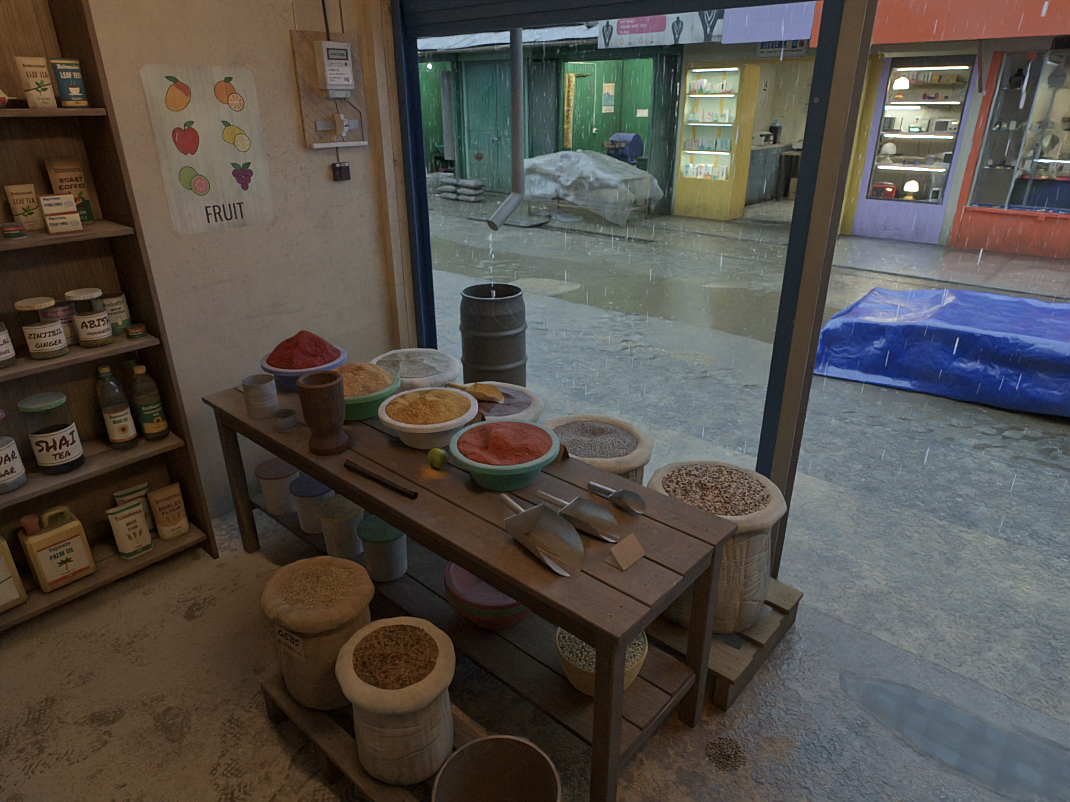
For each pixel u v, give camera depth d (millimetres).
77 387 2357
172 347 2571
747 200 10931
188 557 2643
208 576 2537
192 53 2358
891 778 1770
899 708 1970
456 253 7938
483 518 1707
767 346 4896
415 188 3144
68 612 2362
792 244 2019
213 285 2625
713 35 8424
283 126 2663
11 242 1898
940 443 3510
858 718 1941
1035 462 3336
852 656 2156
